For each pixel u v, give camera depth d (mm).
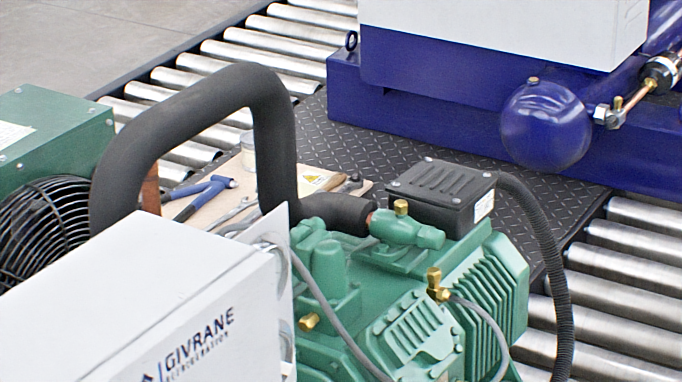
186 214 2803
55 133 1886
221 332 1146
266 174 1565
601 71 2717
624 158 2873
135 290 1138
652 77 2799
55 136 1877
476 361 1697
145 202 1525
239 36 3811
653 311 2515
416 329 1521
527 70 2809
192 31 4573
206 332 1126
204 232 1224
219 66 3602
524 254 2682
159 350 1075
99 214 1324
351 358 1515
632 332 2434
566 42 2726
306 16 3941
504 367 1575
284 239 1309
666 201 2915
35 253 1861
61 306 1118
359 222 1661
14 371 1036
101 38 4535
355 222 1661
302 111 3320
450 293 1599
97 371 1037
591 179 2939
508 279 1741
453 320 1644
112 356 1058
